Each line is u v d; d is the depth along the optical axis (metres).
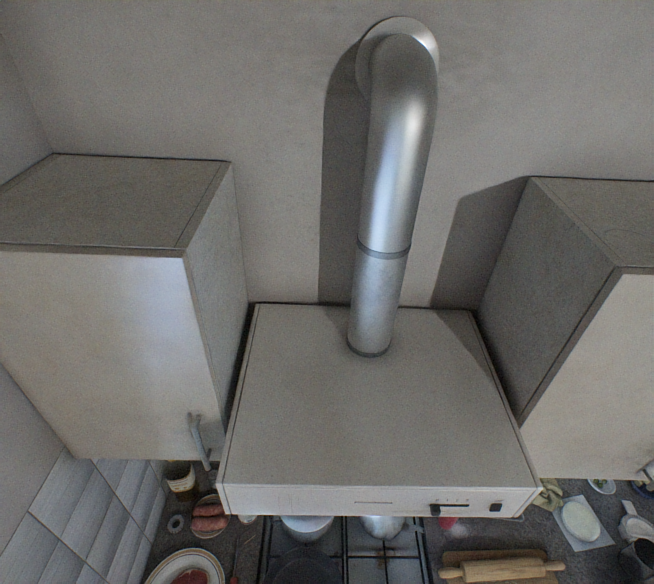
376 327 0.801
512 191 0.805
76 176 0.666
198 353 0.620
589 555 1.320
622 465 0.876
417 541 1.328
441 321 0.963
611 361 0.642
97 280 0.524
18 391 0.680
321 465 0.666
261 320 0.933
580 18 0.616
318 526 1.231
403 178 0.596
